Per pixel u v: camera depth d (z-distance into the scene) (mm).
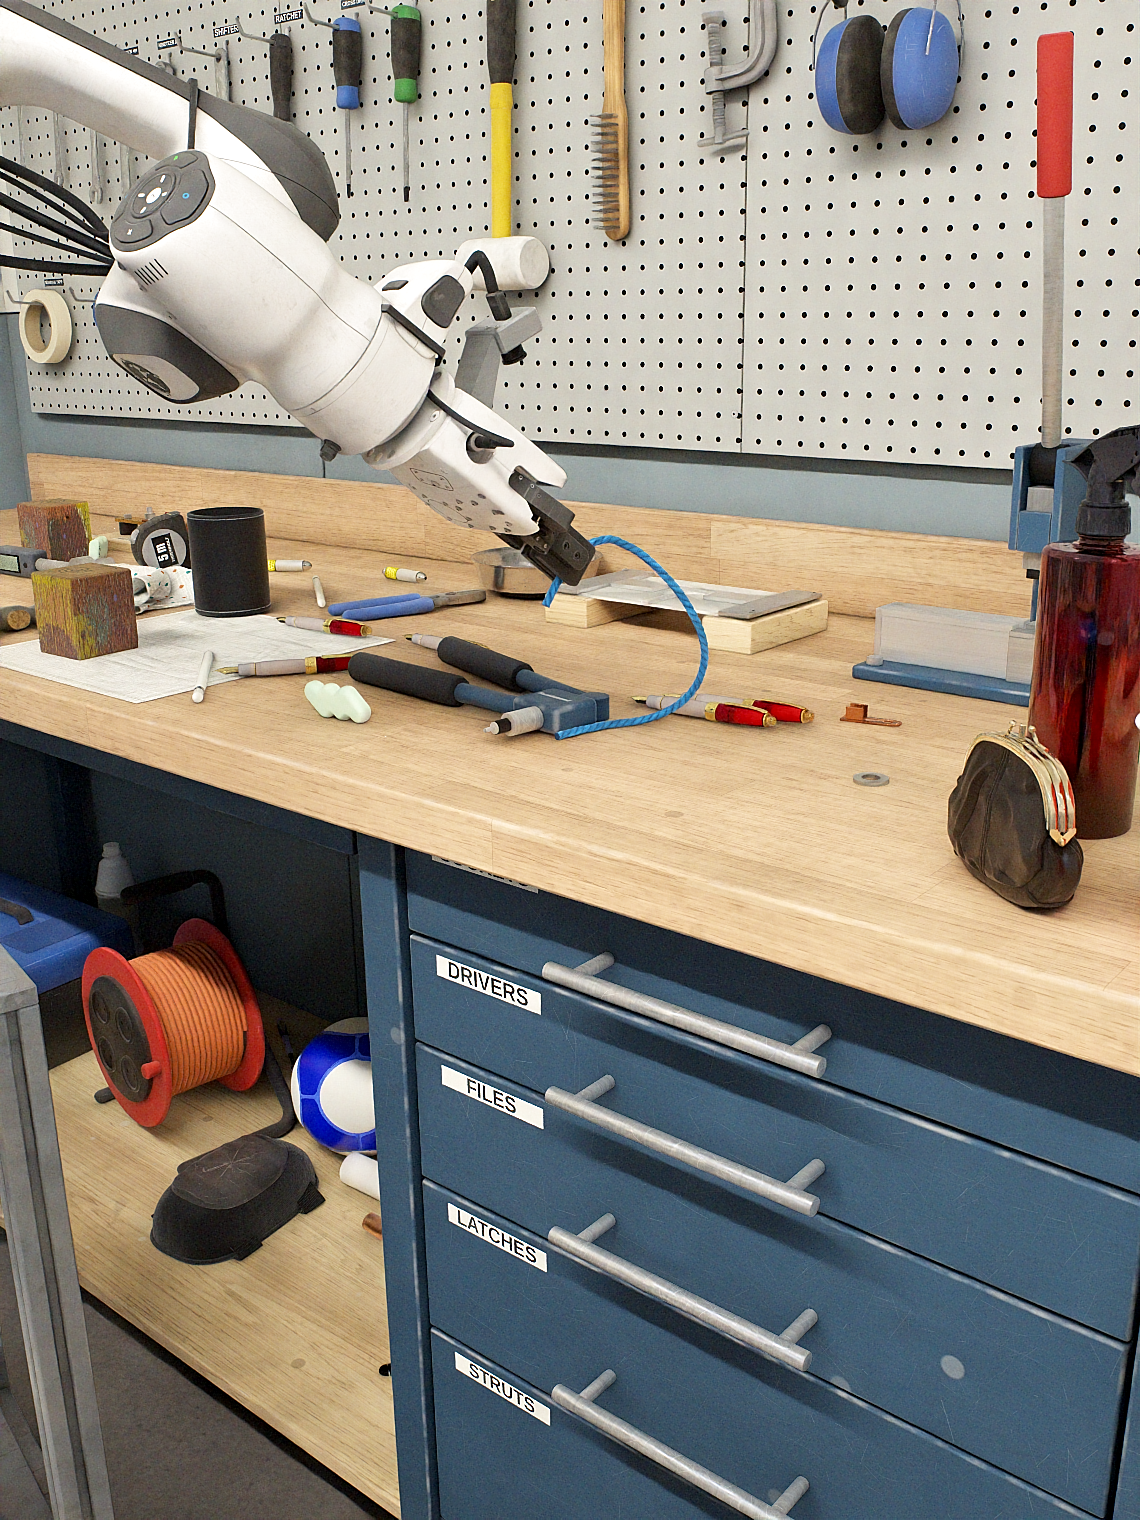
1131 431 780
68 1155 1826
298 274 767
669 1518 1020
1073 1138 740
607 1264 932
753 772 980
